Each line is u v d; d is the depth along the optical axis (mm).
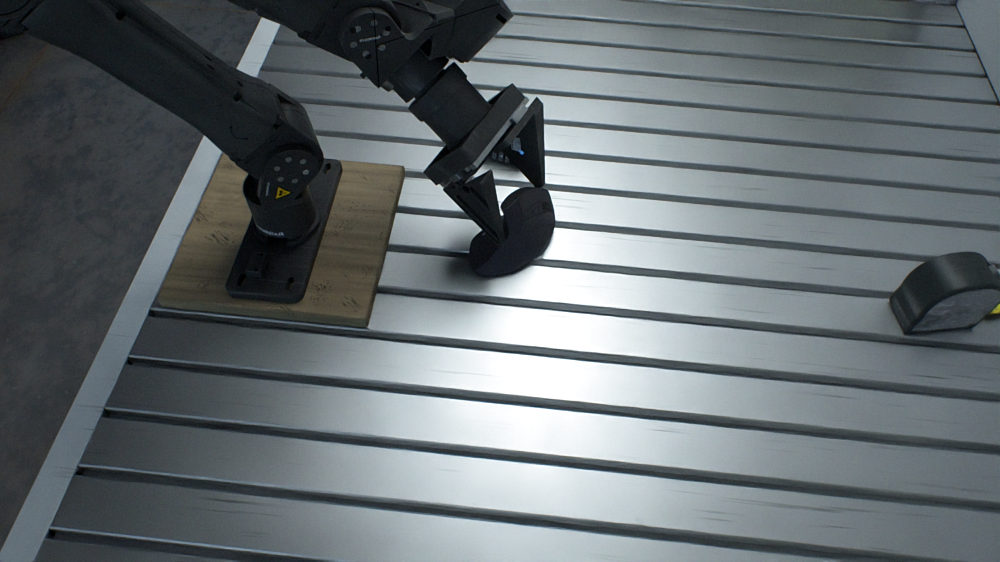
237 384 669
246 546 585
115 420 645
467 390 671
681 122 888
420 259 757
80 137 2040
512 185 831
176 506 602
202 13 2385
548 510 607
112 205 1898
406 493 613
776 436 651
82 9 481
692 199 819
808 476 630
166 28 549
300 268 714
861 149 873
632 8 1022
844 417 663
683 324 718
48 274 1766
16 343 1653
